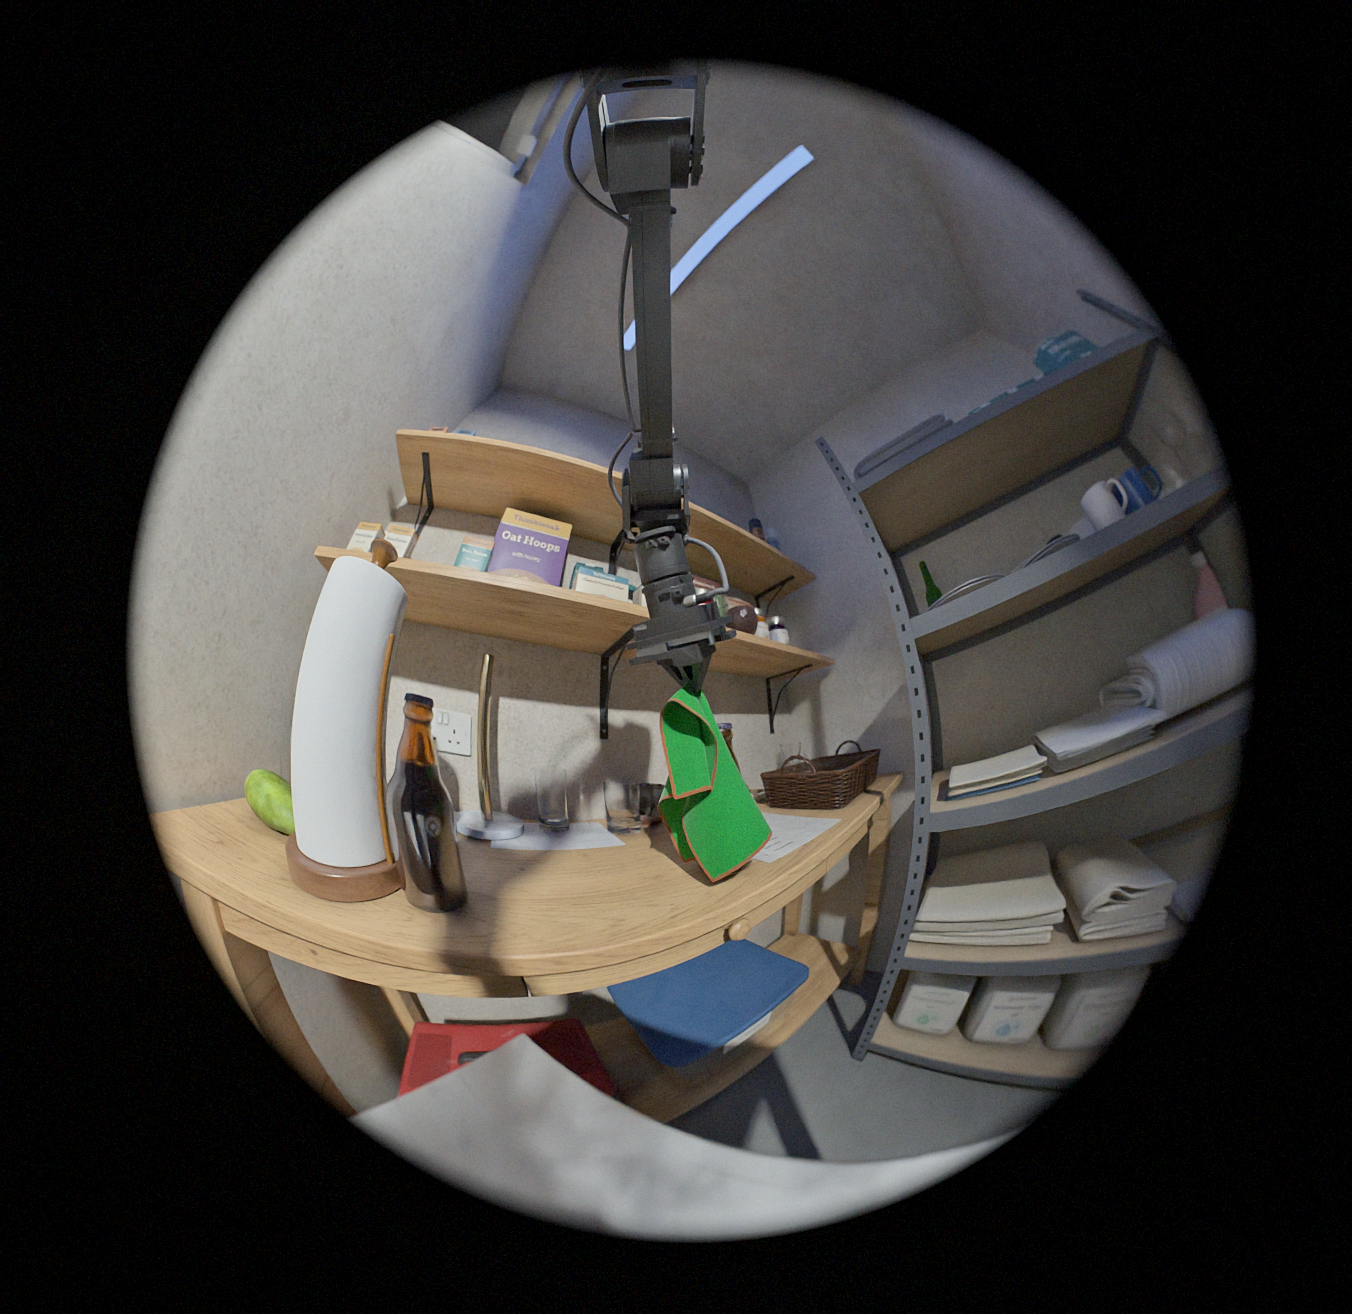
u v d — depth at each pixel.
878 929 0.470
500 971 0.068
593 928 0.151
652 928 0.163
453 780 0.387
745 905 0.210
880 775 0.673
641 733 0.698
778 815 0.528
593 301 0.406
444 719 0.406
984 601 0.277
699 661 0.278
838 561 0.965
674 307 0.487
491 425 0.600
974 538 0.486
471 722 0.453
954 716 0.533
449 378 0.292
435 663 0.427
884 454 0.468
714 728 0.303
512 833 0.330
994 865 0.204
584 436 0.848
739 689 0.944
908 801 0.596
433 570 0.283
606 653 0.667
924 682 0.642
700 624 0.275
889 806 0.590
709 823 0.260
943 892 0.262
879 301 0.277
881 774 0.681
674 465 0.276
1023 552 0.330
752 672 0.936
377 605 0.134
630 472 0.256
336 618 0.087
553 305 0.370
